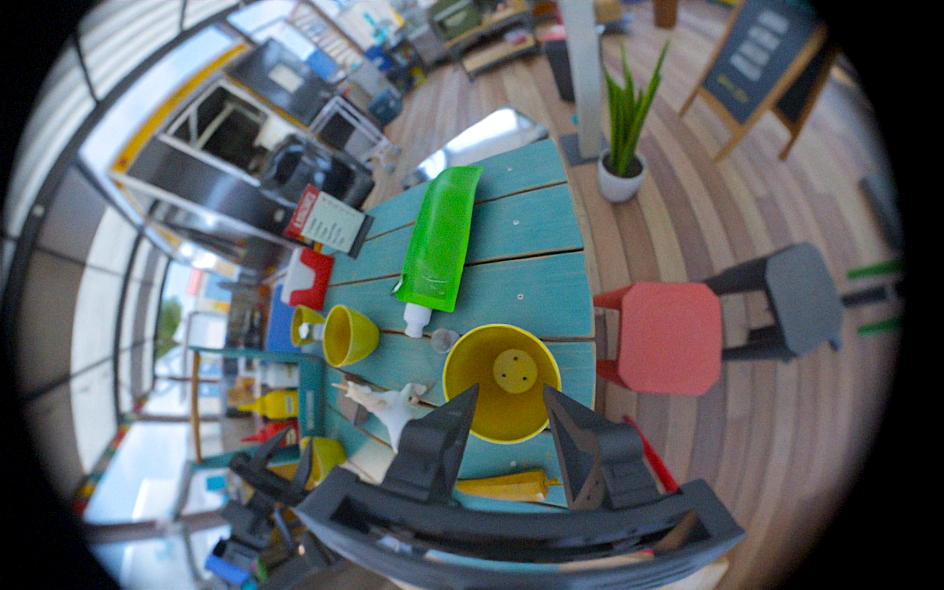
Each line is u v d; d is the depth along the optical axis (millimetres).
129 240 861
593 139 765
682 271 559
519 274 227
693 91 435
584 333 174
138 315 1242
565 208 215
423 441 65
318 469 271
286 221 1578
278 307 660
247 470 150
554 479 131
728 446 251
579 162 912
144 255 1304
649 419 493
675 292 301
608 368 391
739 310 375
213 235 1291
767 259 166
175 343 4979
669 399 475
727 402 320
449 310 240
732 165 422
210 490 1234
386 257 369
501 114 863
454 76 2069
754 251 354
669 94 632
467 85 1794
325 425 359
